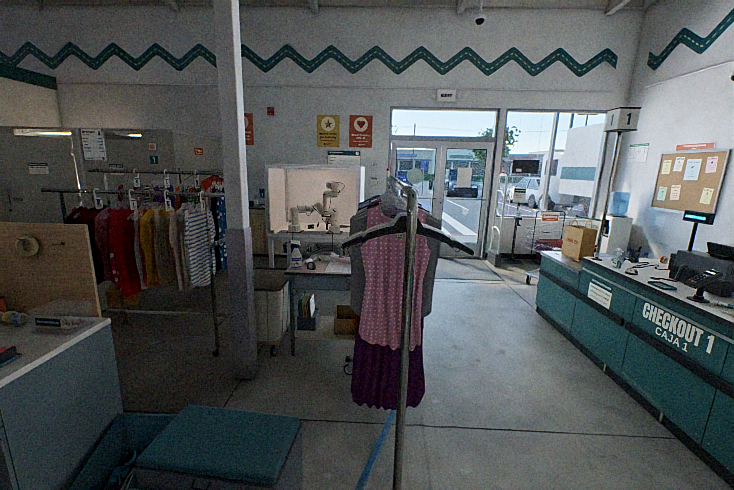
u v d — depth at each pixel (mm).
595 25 5803
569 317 3472
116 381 1921
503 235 6650
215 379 2757
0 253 1801
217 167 6453
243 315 2639
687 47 4904
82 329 1718
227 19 2195
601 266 2976
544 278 4000
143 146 5057
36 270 1814
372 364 2055
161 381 2715
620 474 1978
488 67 6011
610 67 5933
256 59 6137
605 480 1937
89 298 1838
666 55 5256
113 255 2735
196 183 3255
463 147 6362
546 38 5876
